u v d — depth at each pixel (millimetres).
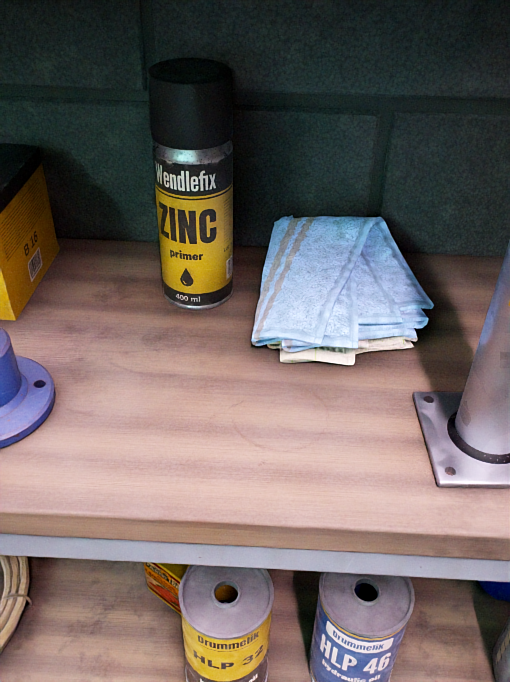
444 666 721
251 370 543
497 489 454
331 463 469
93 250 680
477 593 787
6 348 467
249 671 640
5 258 559
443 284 645
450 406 507
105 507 436
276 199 668
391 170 642
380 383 534
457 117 608
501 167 635
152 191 669
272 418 501
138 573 798
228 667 621
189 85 480
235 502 441
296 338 526
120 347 562
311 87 597
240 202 672
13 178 563
